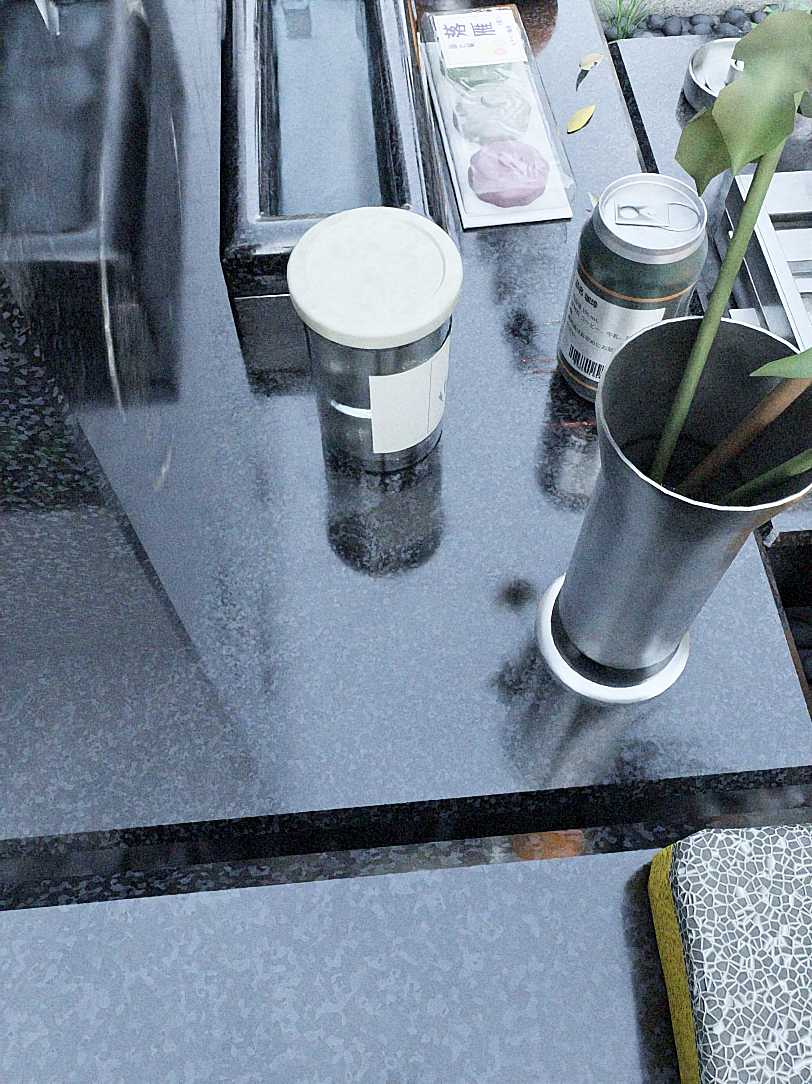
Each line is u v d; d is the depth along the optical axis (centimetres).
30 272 23.6
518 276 50.7
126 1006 21.3
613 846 23.2
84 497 29.5
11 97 23.2
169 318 41.3
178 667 39.8
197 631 40.6
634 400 30.0
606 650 36.2
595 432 45.7
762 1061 18.0
